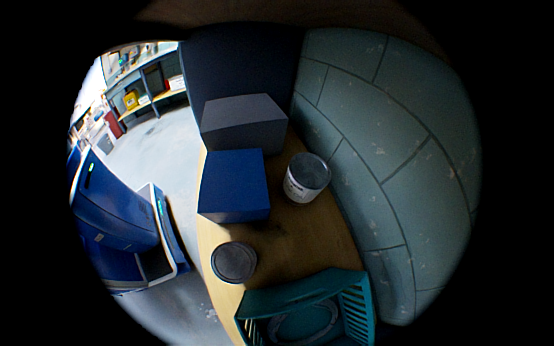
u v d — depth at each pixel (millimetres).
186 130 1022
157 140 908
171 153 828
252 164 377
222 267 224
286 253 357
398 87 161
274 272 311
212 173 341
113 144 789
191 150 870
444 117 66
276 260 339
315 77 469
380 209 290
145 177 648
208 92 545
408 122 170
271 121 440
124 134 941
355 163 386
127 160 696
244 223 409
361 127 328
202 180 322
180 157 814
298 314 200
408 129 175
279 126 474
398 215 221
